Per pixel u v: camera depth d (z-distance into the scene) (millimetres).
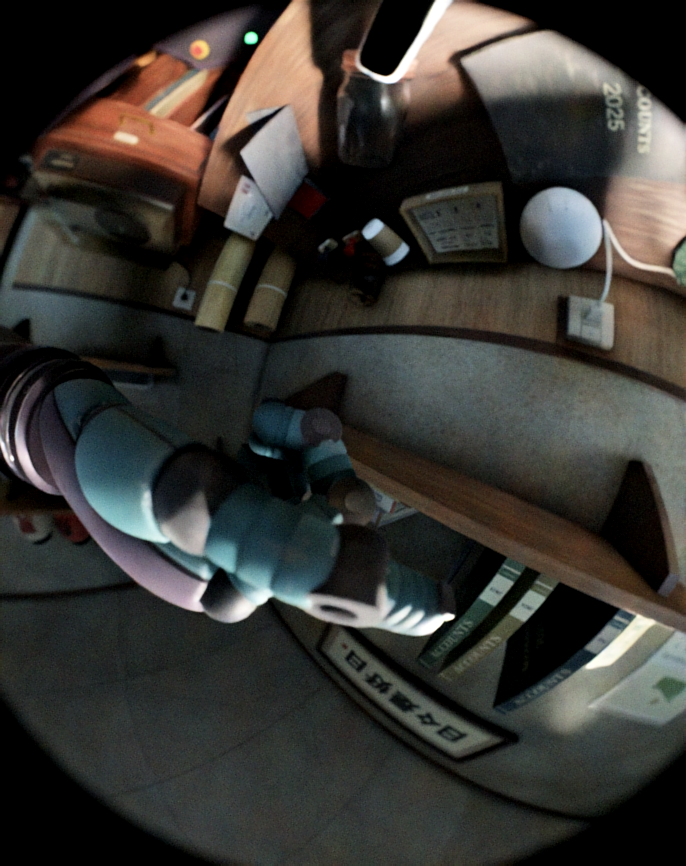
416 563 385
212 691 331
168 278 427
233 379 833
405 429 419
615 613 58
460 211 182
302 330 699
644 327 108
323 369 601
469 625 148
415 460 340
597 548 125
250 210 234
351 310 530
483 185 121
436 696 276
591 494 190
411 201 189
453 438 353
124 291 316
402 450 399
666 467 100
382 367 459
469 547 193
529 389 263
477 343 319
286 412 60
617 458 163
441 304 358
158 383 564
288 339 766
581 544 133
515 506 223
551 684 69
